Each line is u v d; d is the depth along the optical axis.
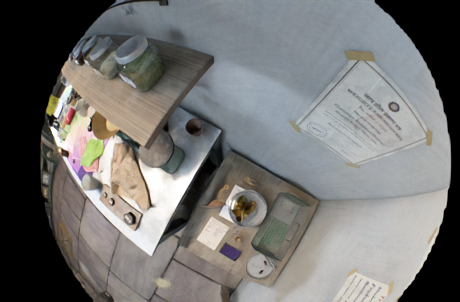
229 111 0.568
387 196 0.460
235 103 0.498
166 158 0.565
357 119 0.284
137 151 0.661
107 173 0.654
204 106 0.632
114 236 1.325
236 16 0.212
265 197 0.936
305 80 0.283
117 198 0.624
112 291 1.138
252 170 0.957
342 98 0.264
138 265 1.302
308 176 0.739
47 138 1.076
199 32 0.278
